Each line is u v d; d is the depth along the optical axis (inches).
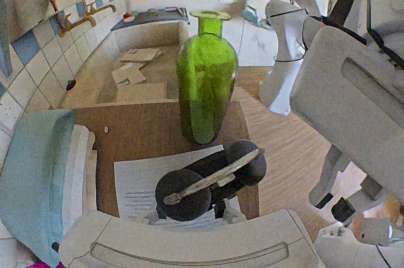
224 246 2.27
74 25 13.30
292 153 13.54
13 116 6.49
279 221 2.50
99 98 26.59
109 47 30.50
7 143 5.32
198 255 2.08
